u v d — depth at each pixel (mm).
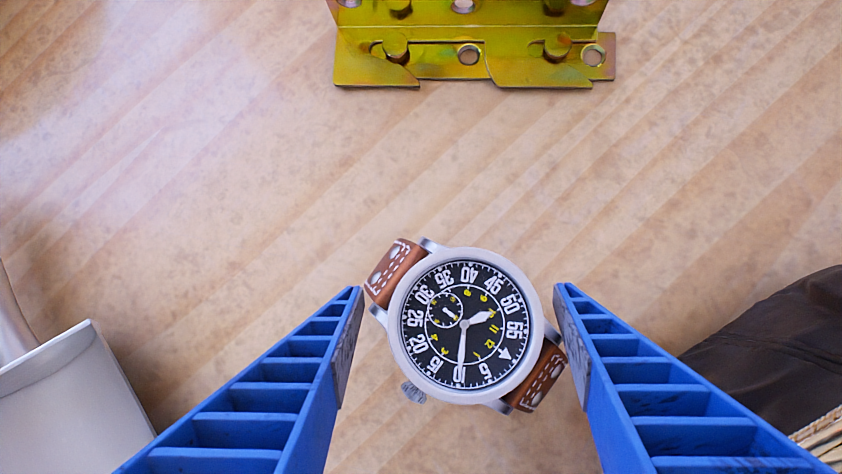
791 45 206
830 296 154
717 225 201
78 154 238
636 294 201
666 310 199
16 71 248
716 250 199
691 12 213
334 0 207
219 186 227
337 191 221
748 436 99
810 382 131
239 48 235
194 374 217
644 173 207
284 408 120
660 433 100
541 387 155
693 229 201
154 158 233
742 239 199
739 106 206
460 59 221
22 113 244
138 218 230
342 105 226
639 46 214
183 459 98
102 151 237
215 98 233
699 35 211
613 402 106
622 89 212
